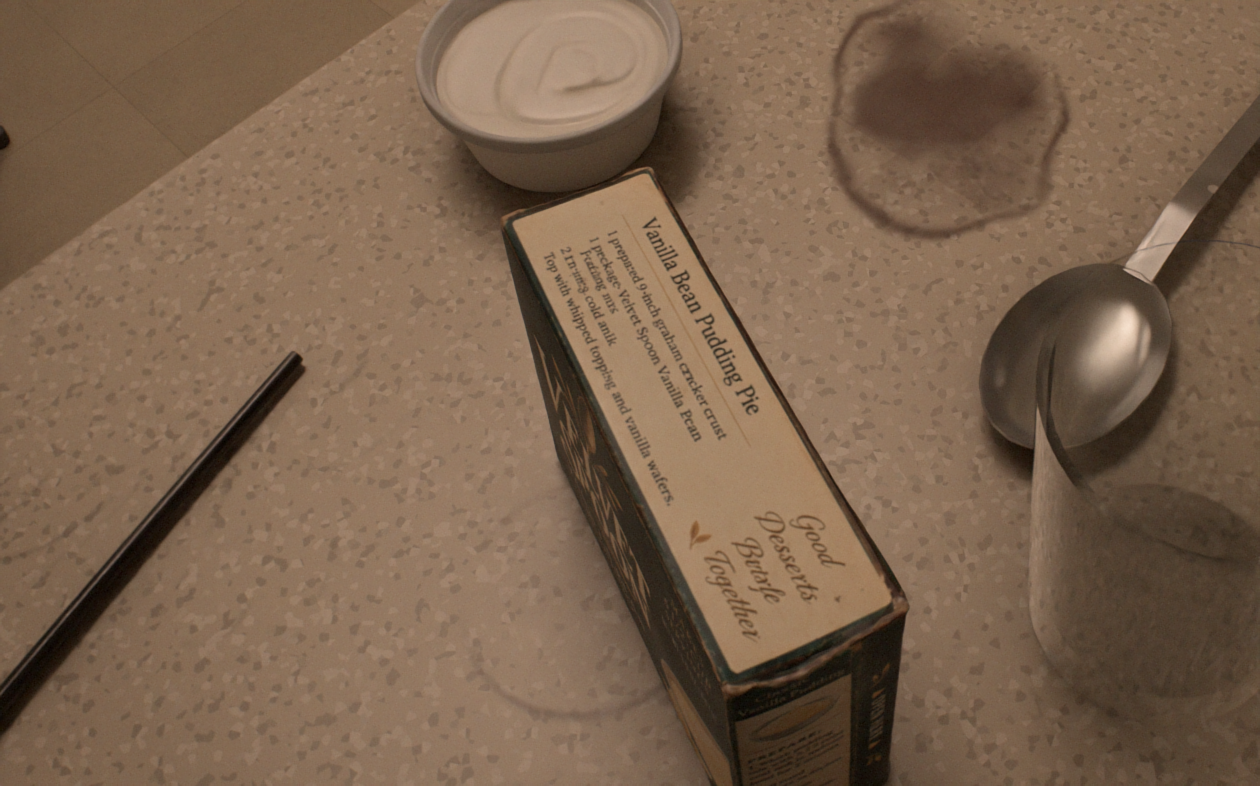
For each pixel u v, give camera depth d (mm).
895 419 364
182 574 337
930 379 372
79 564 338
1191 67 444
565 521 347
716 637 234
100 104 1722
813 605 240
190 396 370
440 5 467
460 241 403
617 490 259
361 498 351
